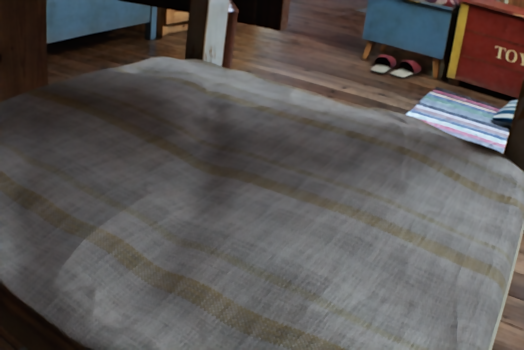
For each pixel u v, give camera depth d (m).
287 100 0.484
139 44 2.434
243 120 0.424
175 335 0.221
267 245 0.274
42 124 0.386
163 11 2.535
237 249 0.269
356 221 0.302
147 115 0.411
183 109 0.431
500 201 0.360
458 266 0.275
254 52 2.467
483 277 0.268
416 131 0.435
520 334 0.861
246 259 0.262
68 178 0.315
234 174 0.348
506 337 0.854
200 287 0.244
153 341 0.216
